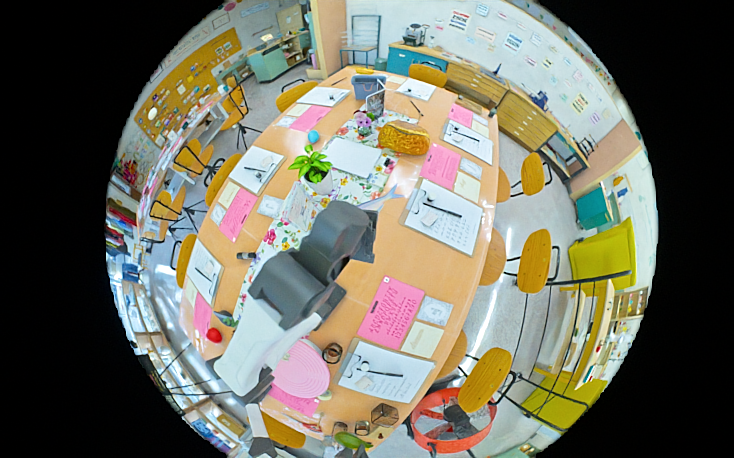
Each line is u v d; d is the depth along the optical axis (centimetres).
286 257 17.2
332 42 150.2
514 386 93.4
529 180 84.5
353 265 57.5
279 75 225.2
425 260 59.3
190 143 66.6
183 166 70.0
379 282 56.3
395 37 148.8
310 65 241.8
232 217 59.3
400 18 109.2
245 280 52.3
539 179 74.5
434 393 89.0
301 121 77.0
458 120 83.8
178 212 82.2
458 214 63.3
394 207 64.4
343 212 19.1
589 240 115.7
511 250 141.5
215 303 47.3
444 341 50.8
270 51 152.1
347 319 52.0
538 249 65.5
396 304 54.3
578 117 91.4
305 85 89.7
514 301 126.4
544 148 172.4
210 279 49.6
